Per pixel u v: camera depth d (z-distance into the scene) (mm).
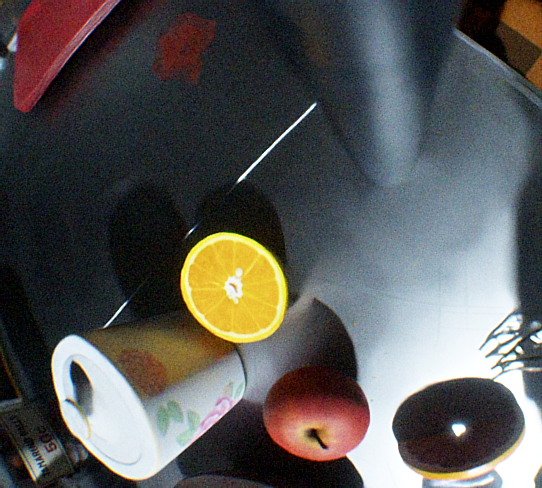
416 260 197
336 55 55
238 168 234
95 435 66
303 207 218
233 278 166
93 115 275
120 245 217
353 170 225
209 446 143
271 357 177
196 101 262
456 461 106
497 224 200
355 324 183
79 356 87
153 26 311
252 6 298
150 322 146
